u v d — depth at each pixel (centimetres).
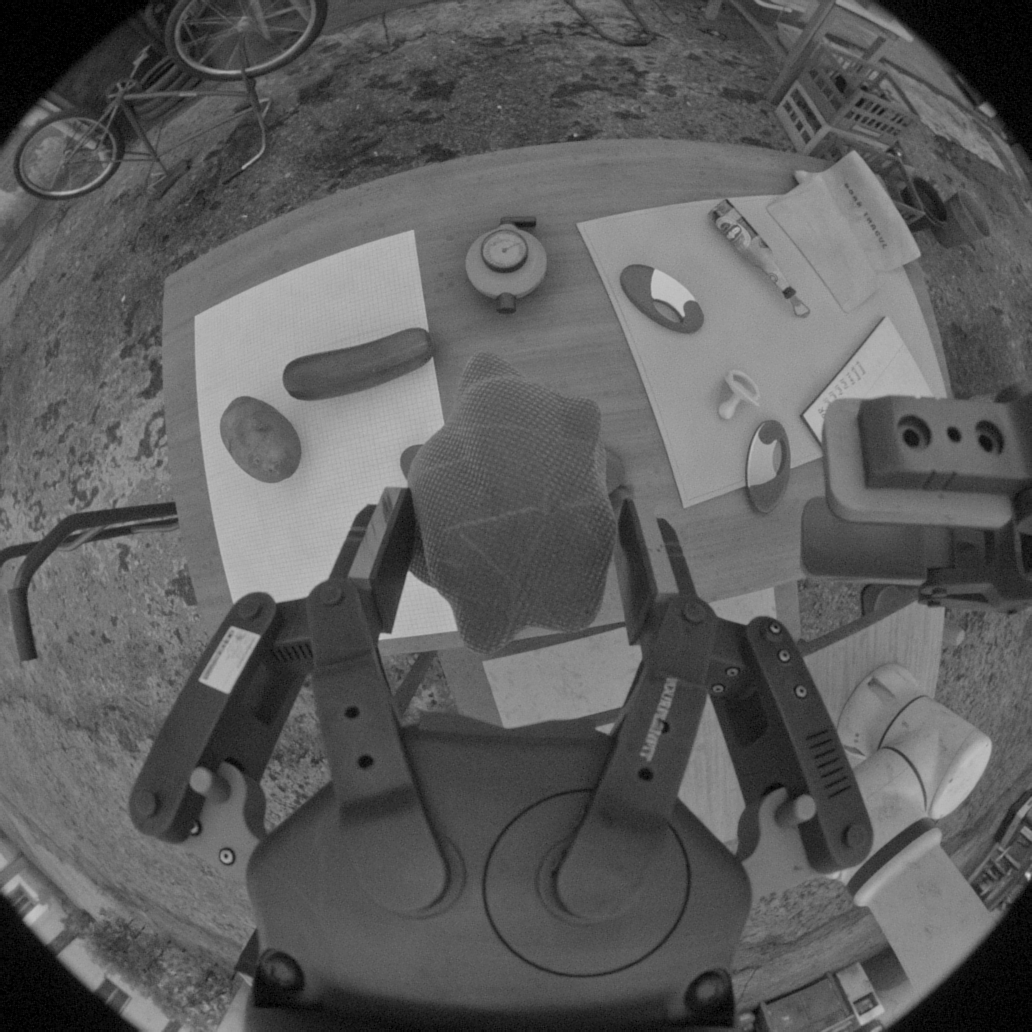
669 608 8.7
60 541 35.4
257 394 40.5
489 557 10.8
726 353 37.5
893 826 31.0
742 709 8.7
